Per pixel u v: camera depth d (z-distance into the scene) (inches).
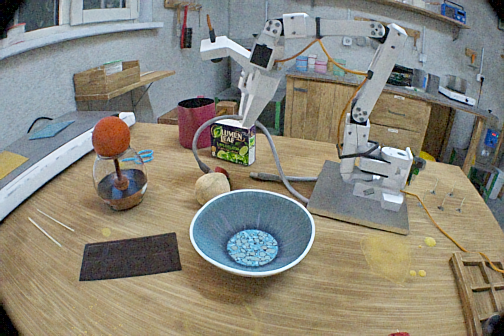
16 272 8.03
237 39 66.25
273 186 16.38
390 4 60.71
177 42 54.10
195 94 68.79
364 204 14.01
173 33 51.48
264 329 8.07
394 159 13.04
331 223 13.31
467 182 16.97
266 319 8.46
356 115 12.64
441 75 67.85
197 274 10.25
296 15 11.11
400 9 62.15
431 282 9.15
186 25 53.22
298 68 64.34
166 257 10.58
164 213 13.71
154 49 46.51
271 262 10.38
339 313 8.53
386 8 63.69
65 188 15.17
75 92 29.82
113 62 28.72
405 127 60.36
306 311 8.73
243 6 76.27
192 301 9.01
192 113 18.72
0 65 15.66
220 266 8.58
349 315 8.39
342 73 61.81
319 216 13.83
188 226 12.91
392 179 13.73
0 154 16.19
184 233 12.43
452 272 9.37
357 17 67.87
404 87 59.37
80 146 18.40
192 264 10.72
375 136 64.17
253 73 13.43
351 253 11.35
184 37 53.94
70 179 16.26
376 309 8.46
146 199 14.74
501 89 59.24
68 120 23.81
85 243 10.99
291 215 11.91
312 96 64.14
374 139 64.64
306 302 9.11
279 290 9.67
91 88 28.39
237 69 67.59
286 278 10.21
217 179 13.63
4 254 8.69
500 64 55.04
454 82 55.63
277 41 12.37
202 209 11.35
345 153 13.83
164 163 18.72
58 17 25.21
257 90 13.40
